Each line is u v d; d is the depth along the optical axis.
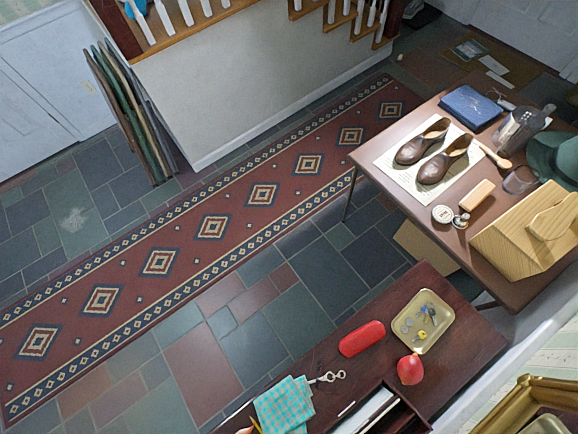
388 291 0.966
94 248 2.007
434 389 0.837
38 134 2.232
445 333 0.897
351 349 0.867
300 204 2.007
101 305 1.821
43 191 2.265
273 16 1.659
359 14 2.031
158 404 1.564
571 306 0.798
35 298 1.879
